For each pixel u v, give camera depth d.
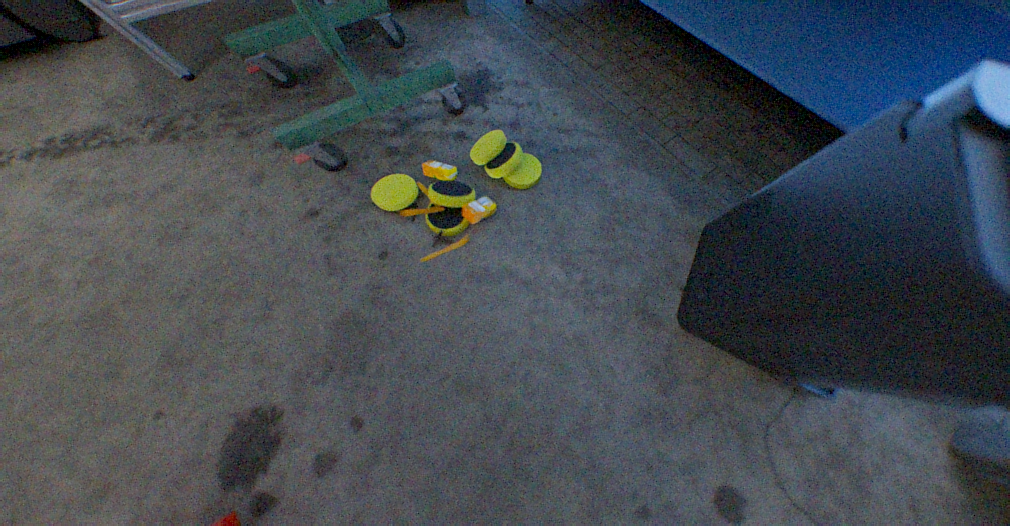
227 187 0.788
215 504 0.509
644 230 0.785
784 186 0.529
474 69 1.043
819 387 0.589
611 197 0.827
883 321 0.308
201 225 0.736
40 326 0.620
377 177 0.823
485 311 0.673
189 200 0.766
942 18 0.883
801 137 0.964
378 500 0.520
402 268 0.710
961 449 0.575
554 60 1.085
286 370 0.604
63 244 0.700
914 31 0.844
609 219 0.795
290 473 0.531
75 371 0.587
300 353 0.619
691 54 1.137
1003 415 0.624
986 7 0.969
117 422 0.553
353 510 0.513
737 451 0.575
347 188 0.803
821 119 1.006
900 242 0.293
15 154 0.805
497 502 0.526
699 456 0.569
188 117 0.889
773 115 1.005
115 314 0.637
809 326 0.389
